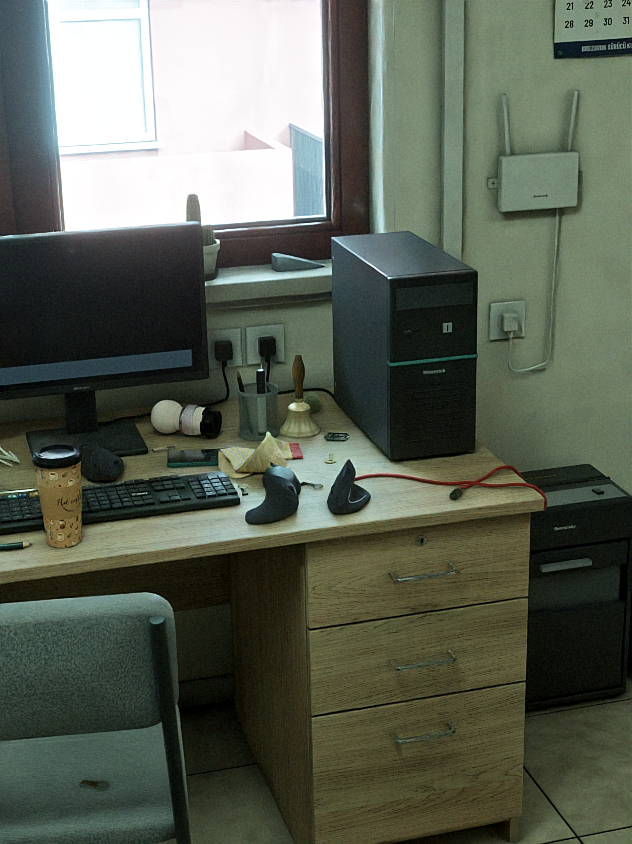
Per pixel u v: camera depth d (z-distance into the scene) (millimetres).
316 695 2648
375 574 2604
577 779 3104
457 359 2764
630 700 3403
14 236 2780
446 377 2769
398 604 2636
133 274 2849
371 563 2594
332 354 3242
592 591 3497
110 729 2115
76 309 2839
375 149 3174
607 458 3520
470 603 2677
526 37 3137
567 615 3297
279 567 2767
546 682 3338
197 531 2519
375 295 2773
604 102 3232
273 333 3180
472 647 2708
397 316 2703
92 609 2028
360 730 2697
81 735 2449
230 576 3249
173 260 2862
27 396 2868
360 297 2867
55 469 2407
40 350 2845
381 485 2699
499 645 2722
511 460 3450
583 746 3224
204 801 3057
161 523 2555
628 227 3343
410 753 2743
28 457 2876
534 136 3212
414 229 3203
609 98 3232
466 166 3191
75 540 2469
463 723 2755
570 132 3212
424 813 2795
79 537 2477
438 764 2769
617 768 3140
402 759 2743
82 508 2570
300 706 2726
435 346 2743
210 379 3183
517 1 3107
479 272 3277
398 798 2768
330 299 3201
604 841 2898
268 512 2538
